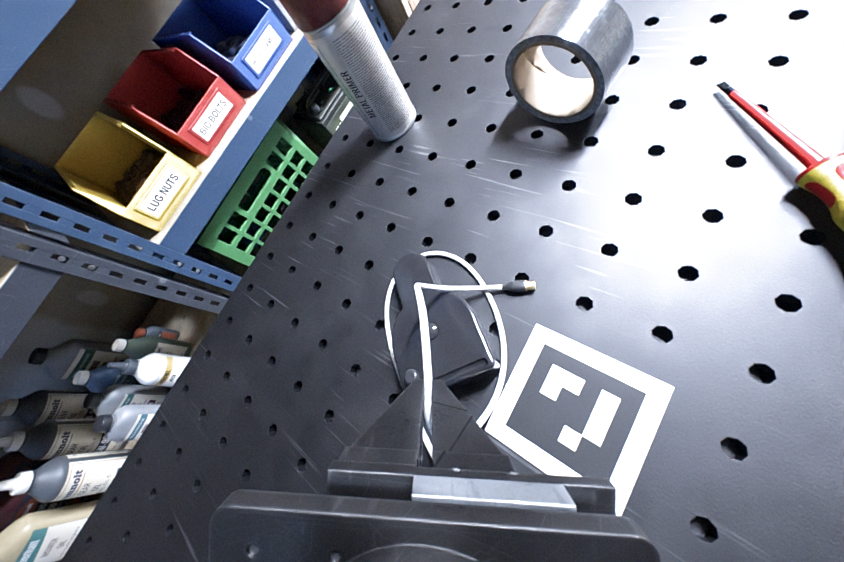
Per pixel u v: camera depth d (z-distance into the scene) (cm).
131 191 67.0
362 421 30.3
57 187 79.0
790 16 28.0
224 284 72.6
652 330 24.5
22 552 64.6
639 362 23.2
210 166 63.2
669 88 29.7
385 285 34.8
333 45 31.6
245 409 36.6
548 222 29.8
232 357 40.5
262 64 65.3
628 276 25.5
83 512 72.6
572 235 28.5
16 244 46.3
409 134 42.0
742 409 20.2
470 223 33.2
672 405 21.6
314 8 28.7
